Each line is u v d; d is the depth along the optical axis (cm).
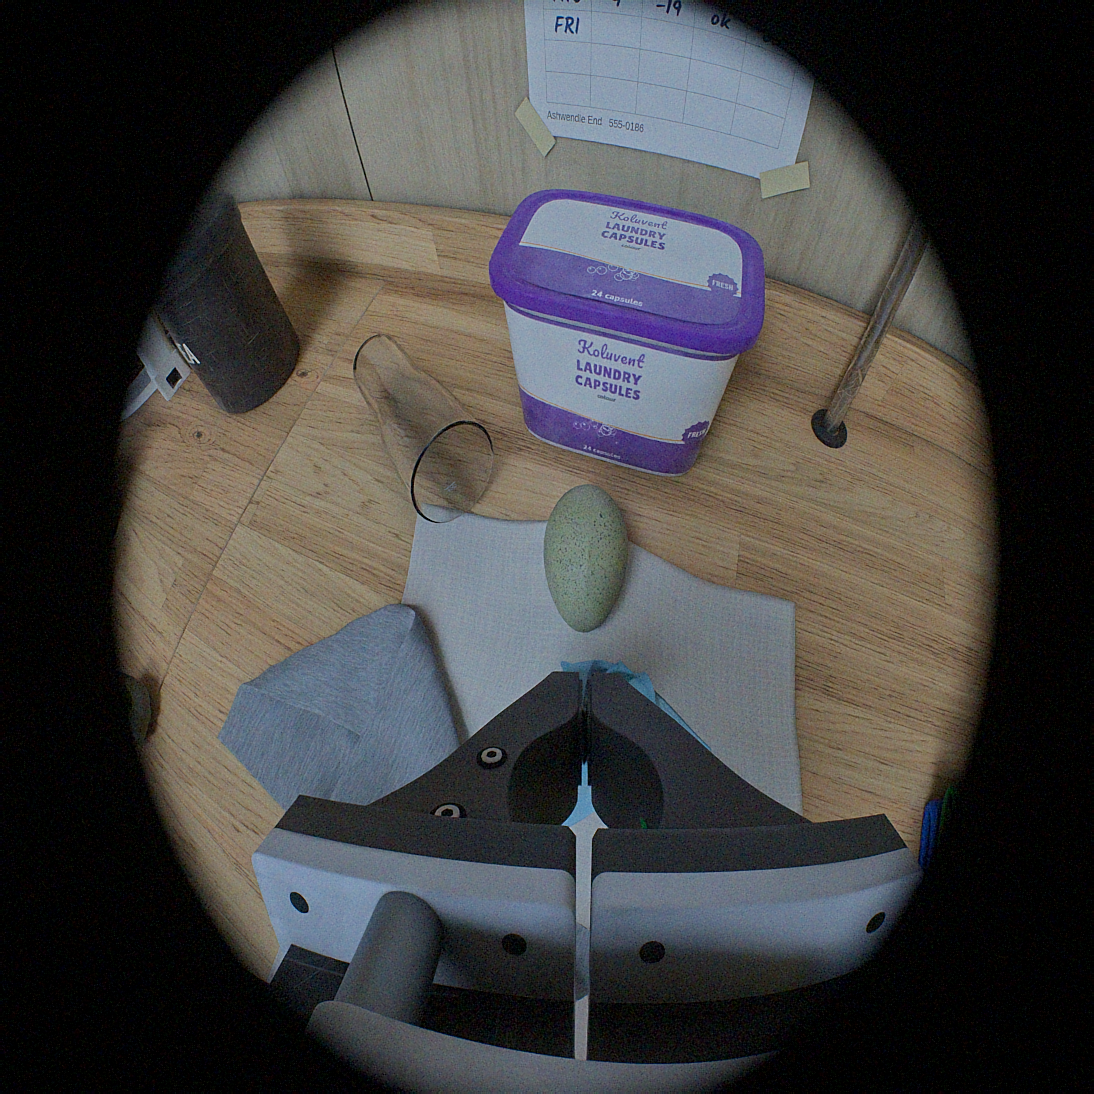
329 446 35.3
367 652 27.2
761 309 22.6
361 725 25.4
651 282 23.9
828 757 24.2
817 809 23.1
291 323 42.6
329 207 39.0
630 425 29.3
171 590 30.4
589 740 9.8
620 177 30.5
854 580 28.6
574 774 9.8
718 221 26.2
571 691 10.6
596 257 25.0
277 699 26.7
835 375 33.3
